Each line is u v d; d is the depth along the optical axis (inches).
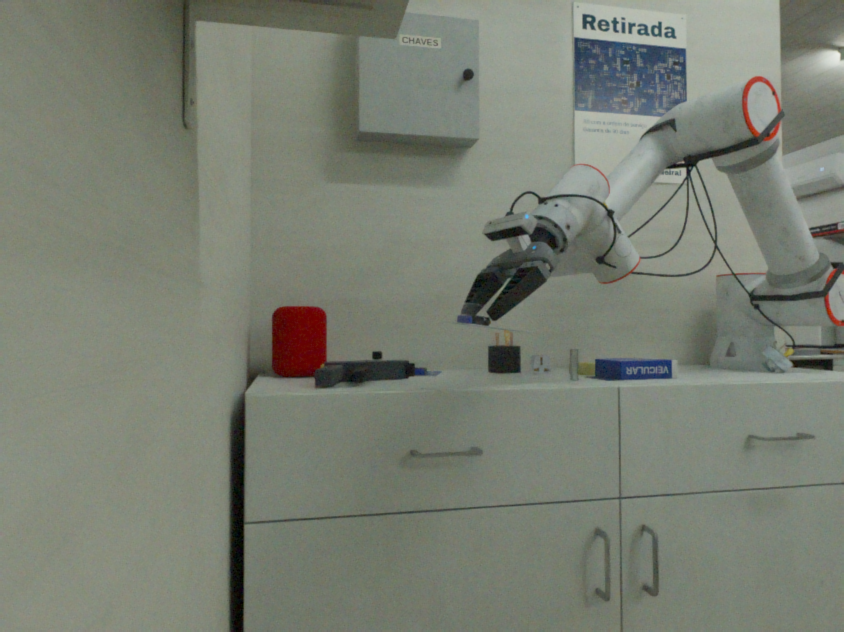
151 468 15.64
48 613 9.14
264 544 33.96
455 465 36.31
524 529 37.10
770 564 40.56
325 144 50.89
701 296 57.82
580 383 39.87
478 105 51.08
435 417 36.14
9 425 7.88
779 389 41.04
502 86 54.24
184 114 19.79
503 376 45.38
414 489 35.77
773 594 40.55
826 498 41.59
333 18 22.04
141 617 14.67
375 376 42.12
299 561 34.32
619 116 56.38
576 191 36.78
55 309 9.37
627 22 56.79
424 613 35.71
